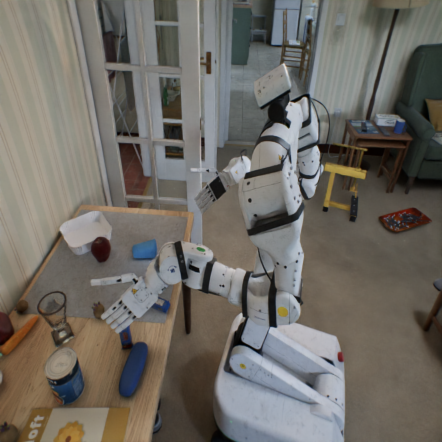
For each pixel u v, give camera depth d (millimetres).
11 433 896
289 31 7848
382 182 3503
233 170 1439
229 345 1577
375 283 2444
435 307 2053
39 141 1369
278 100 908
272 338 1515
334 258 2627
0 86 1149
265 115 4820
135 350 1068
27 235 1318
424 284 2452
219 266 974
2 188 1169
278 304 881
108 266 1392
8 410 974
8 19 1192
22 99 1256
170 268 945
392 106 3668
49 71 1421
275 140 852
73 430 928
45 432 926
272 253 837
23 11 1264
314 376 1541
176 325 2127
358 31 3328
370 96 3630
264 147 854
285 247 815
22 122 1259
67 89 1571
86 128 1783
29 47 1291
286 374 1402
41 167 1390
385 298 2342
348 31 3333
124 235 1541
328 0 3202
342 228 2912
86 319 1199
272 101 887
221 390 1420
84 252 1442
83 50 1682
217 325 2133
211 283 962
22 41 1254
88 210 1676
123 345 1100
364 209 3133
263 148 855
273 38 7944
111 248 1474
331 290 2381
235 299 950
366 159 3876
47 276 1344
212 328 2116
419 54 3187
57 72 1482
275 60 7115
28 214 1318
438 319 2227
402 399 1828
